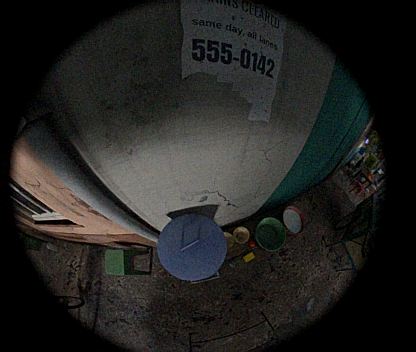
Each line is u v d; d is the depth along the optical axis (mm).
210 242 375
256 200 682
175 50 97
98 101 120
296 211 885
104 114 145
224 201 551
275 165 418
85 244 1000
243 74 144
